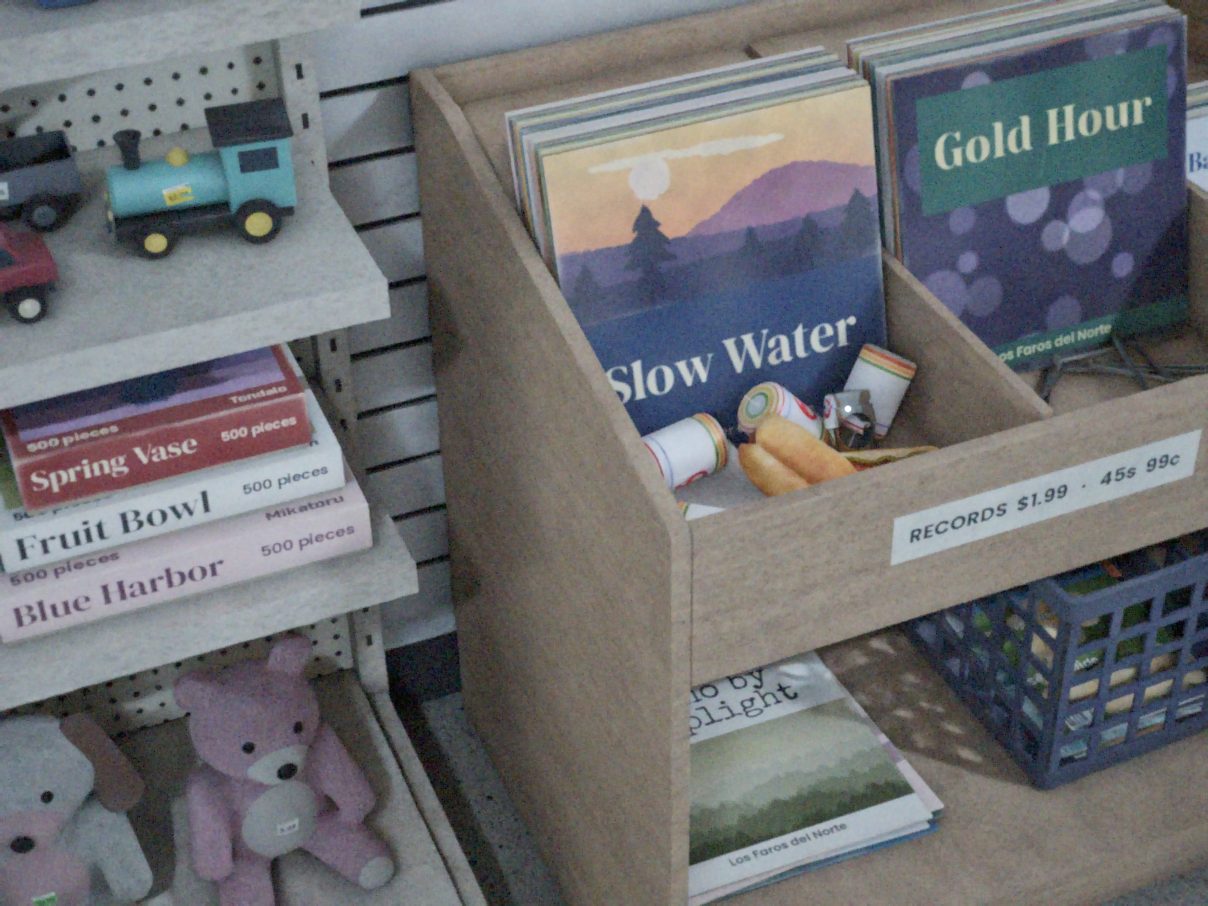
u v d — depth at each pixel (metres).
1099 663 2.264
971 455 1.615
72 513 1.689
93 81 1.767
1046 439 1.640
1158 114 1.896
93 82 1.768
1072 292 1.927
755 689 2.250
